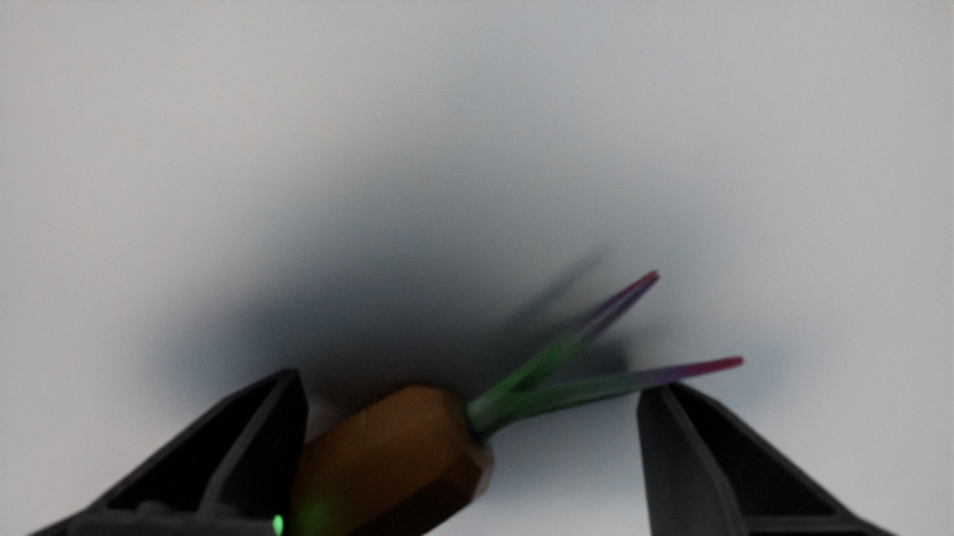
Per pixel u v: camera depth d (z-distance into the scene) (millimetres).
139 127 106
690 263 122
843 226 119
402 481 112
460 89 104
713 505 90
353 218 115
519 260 121
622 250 120
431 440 113
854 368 137
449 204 114
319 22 98
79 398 135
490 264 121
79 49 99
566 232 118
